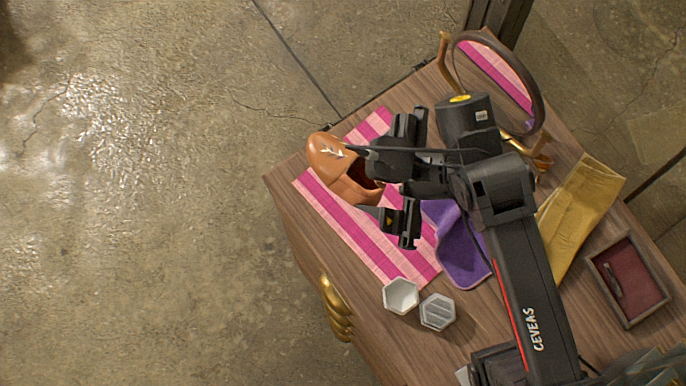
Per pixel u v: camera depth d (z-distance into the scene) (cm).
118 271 231.5
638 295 141.6
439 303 139.4
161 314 229.0
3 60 244.8
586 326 141.3
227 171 237.7
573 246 143.1
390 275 142.8
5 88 242.9
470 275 142.8
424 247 143.8
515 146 139.7
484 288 142.7
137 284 230.7
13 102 241.9
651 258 143.8
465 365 139.9
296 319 229.0
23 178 237.0
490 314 141.7
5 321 228.1
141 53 245.2
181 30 246.8
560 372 93.7
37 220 234.4
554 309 94.6
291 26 247.1
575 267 143.5
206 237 233.7
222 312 229.3
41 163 237.9
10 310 228.8
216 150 239.0
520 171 96.0
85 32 246.7
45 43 245.9
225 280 231.2
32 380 224.7
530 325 94.3
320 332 228.3
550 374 93.6
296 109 241.7
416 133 113.1
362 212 145.1
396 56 245.2
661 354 135.8
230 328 228.4
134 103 241.9
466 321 141.5
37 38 246.3
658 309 141.9
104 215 234.8
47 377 224.9
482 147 100.9
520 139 148.3
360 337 175.2
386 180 105.6
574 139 148.3
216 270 231.7
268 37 246.3
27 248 232.6
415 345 140.6
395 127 112.1
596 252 142.2
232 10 248.2
